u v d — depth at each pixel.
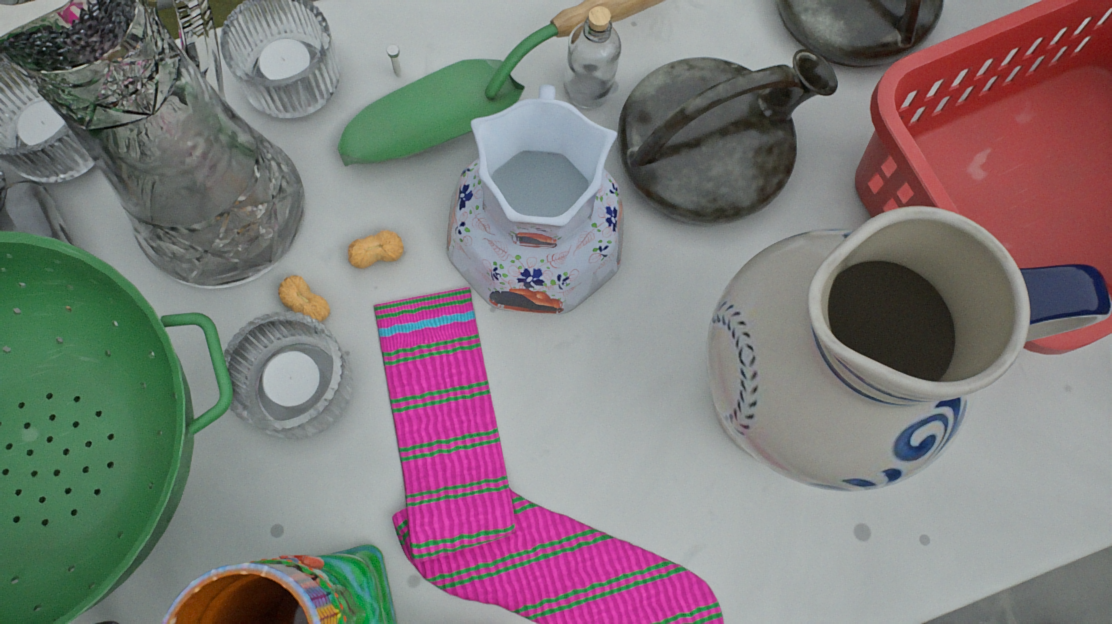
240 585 0.477
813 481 0.514
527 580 0.614
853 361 0.414
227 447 0.634
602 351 0.666
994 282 0.442
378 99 0.709
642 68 0.736
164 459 0.596
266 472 0.630
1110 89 0.746
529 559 0.618
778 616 0.618
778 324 0.492
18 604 0.560
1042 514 0.646
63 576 0.574
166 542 0.614
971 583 0.630
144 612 0.601
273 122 0.707
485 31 0.739
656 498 0.637
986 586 0.630
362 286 0.672
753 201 0.671
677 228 0.697
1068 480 0.653
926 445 0.492
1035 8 0.626
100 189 0.685
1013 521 0.643
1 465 0.607
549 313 0.670
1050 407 0.669
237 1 1.578
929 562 0.633
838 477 0.503
